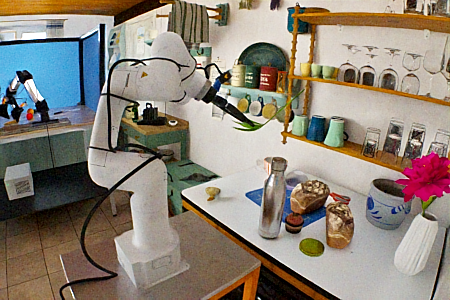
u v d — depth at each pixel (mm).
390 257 670
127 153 492
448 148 773
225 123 1698
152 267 501
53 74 2175
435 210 838
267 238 767
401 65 850
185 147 2080
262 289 742
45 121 1546
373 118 986
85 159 2840
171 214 1654
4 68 1814
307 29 1111
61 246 1623
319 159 1227
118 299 461
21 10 2017
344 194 1073
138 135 1924
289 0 1153
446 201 801
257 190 1069
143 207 484
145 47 2471
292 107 1270
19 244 1534
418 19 638
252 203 970
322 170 1225
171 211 1667
